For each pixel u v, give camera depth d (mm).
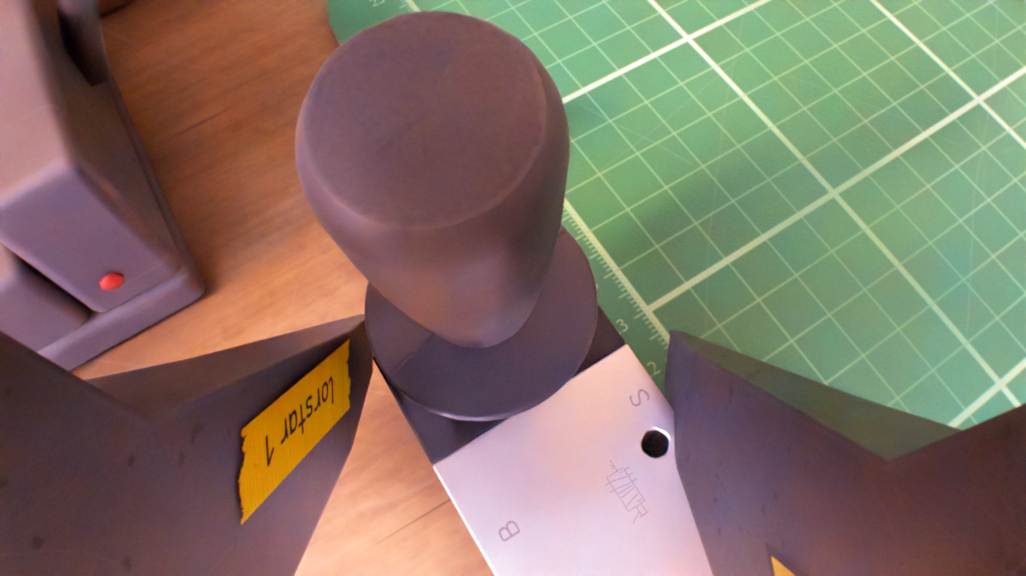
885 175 146
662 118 153
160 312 133
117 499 51
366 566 118
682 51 161
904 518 51
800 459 66
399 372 81
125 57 166
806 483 65
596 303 82
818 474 63
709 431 88
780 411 70
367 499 123
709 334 132
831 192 145
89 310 123
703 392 90
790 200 144
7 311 108
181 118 158
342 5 167
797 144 150
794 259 138
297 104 159
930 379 128
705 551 88
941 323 132
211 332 136
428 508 122
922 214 142
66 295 116
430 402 80
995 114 153
